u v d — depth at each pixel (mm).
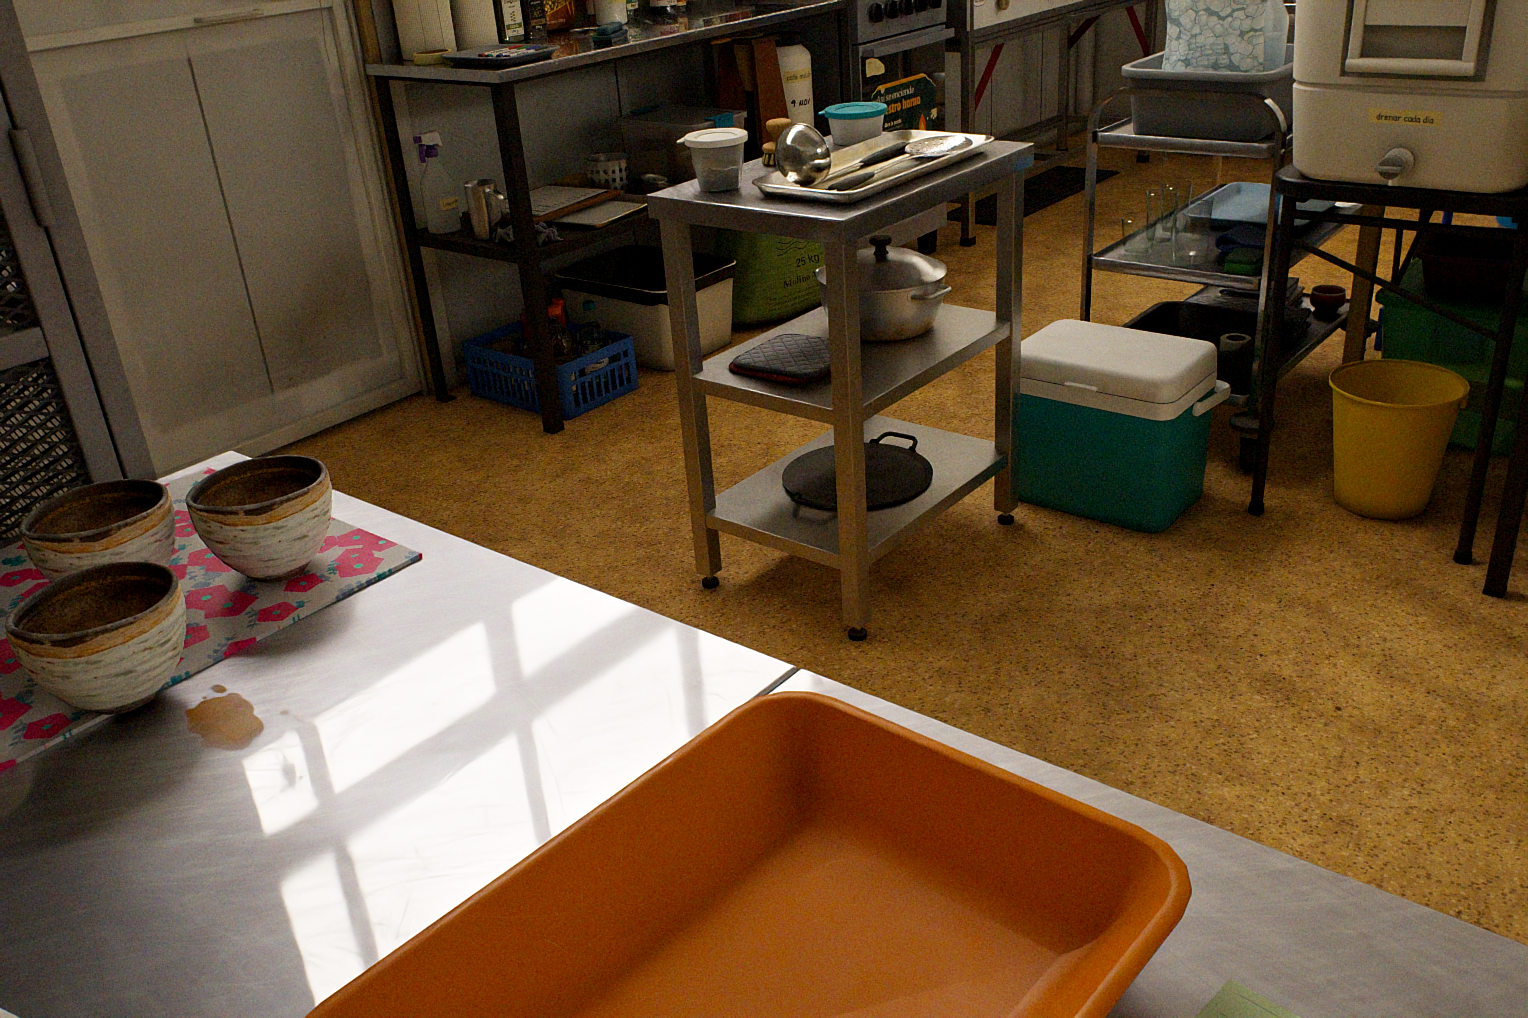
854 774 621
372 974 500
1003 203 2472
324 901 604
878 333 2478
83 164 2888
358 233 3461
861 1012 521
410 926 585
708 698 728
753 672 748
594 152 4005
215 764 704
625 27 3580
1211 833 603
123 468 1093
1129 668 2269
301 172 3295
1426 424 2548
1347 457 2664
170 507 857
